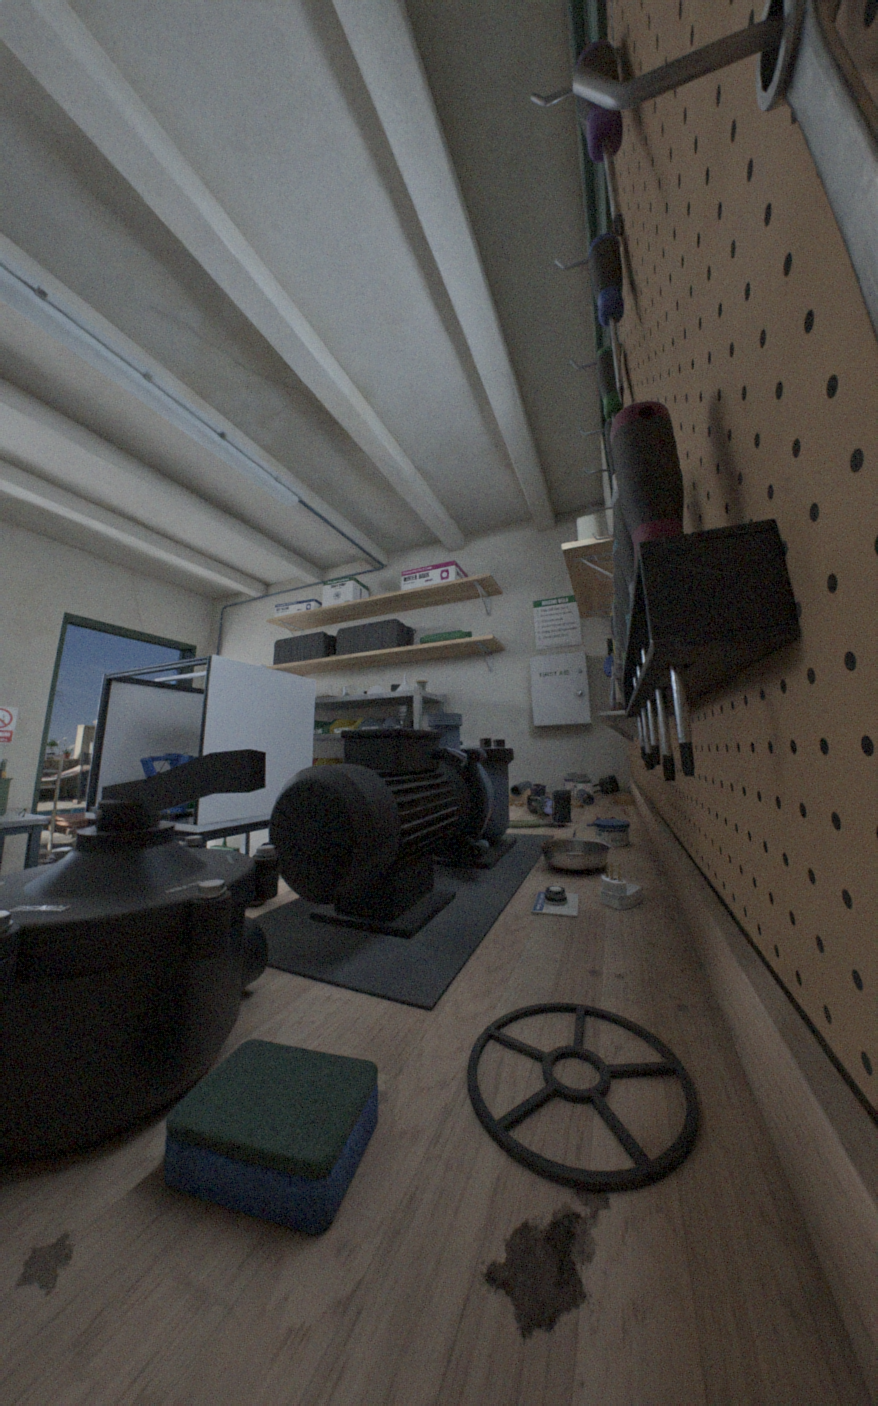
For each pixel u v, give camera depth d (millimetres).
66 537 2359
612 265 348
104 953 189
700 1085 220
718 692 251
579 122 596
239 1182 158
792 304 110
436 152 773
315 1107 182
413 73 661
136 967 201
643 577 160
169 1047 207
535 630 2256
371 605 2507
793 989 158
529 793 1676
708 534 153
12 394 1327
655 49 180
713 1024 272
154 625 2959
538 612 2267
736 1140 183
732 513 190
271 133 786
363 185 886
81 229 922
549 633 2221
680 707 178
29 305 952
